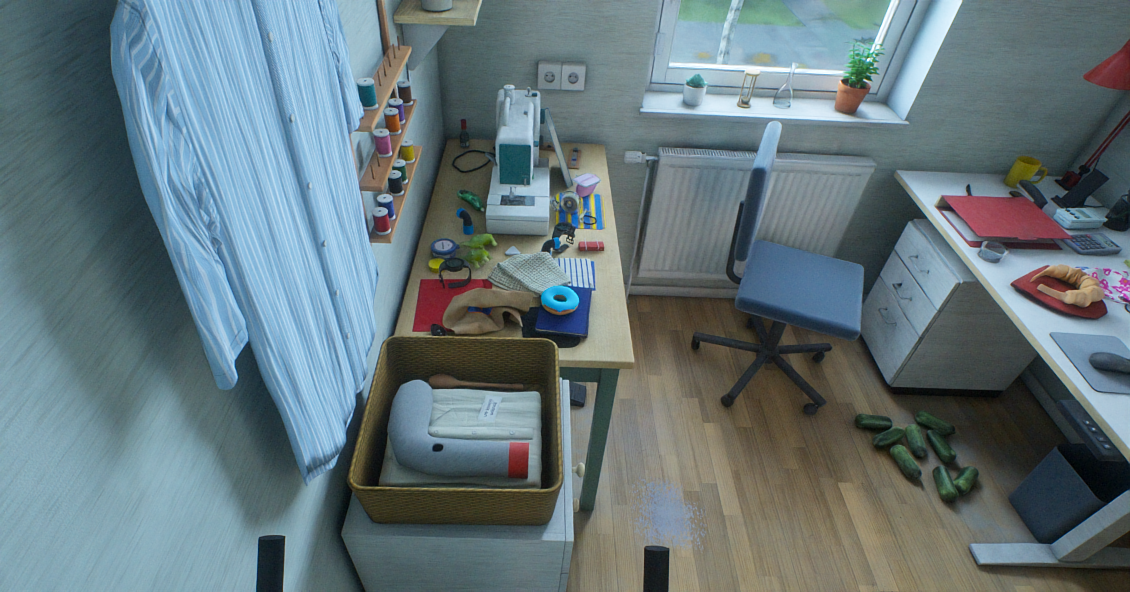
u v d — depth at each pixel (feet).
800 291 6.970
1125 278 5.946
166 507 1.961
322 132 2.699
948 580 6.224
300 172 2.443
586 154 7.272
